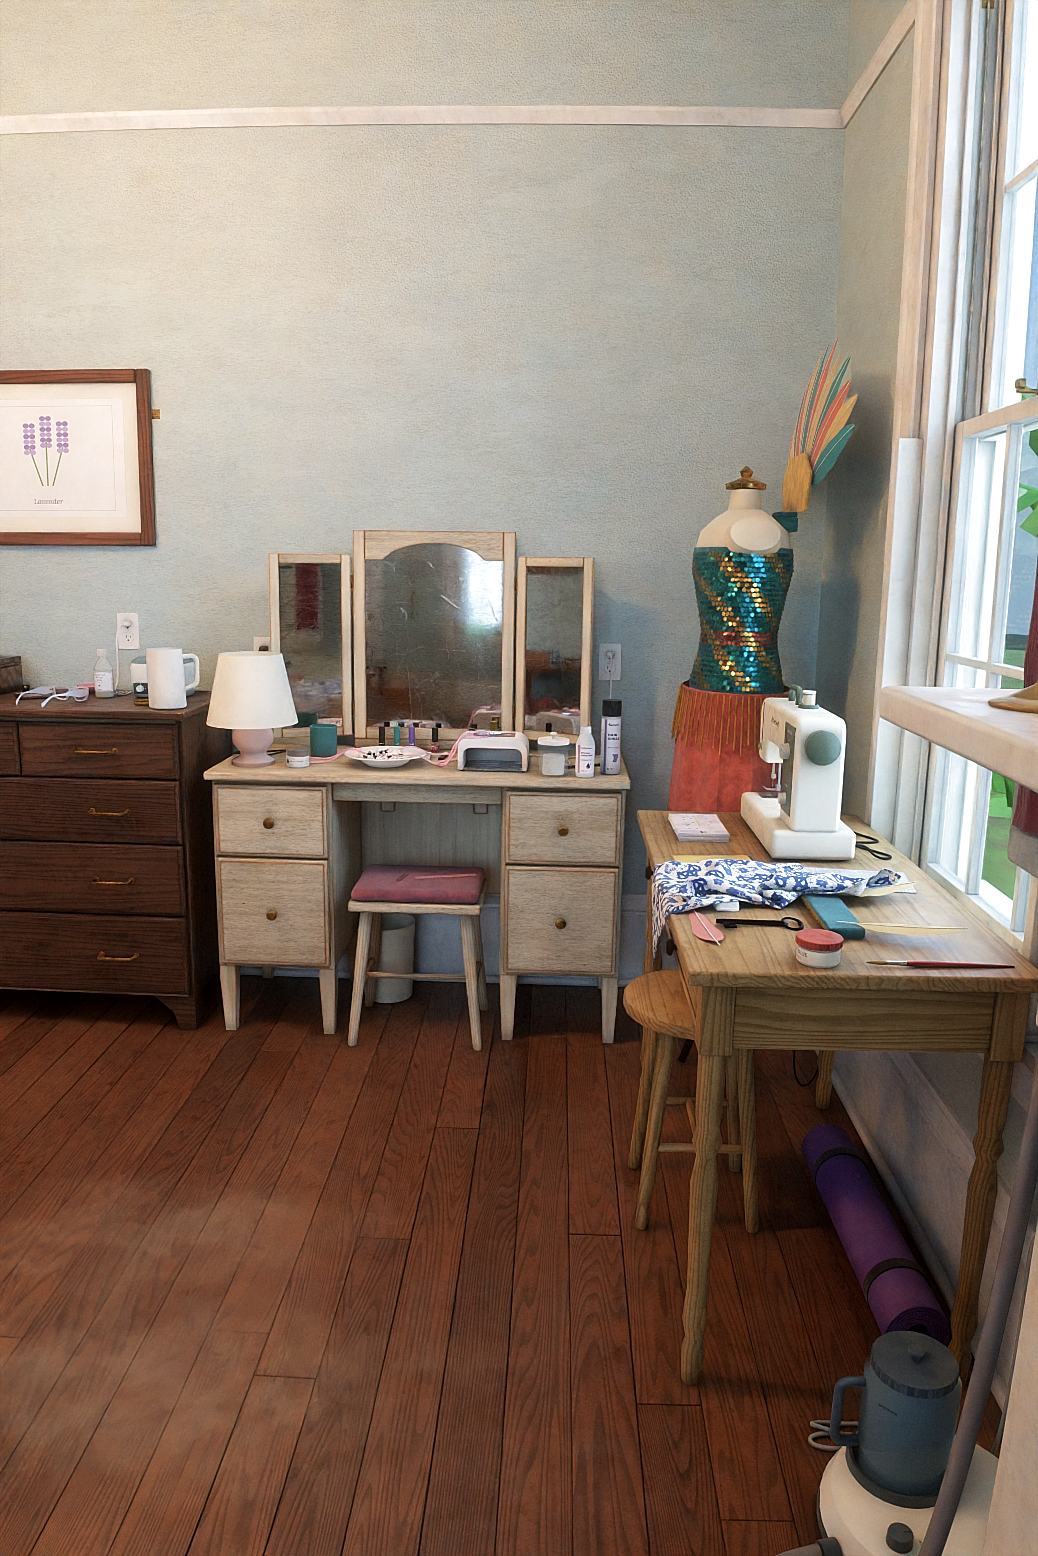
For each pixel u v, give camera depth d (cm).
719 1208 221.5
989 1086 159.9
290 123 297.9
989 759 69.4
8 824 291.2
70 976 299.0
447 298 306.5
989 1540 98.5
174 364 312.8
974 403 224.6
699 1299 168.3
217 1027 304.7
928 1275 199.5
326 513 319.5
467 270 304.8
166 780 288.2
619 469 313.8
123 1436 158.3
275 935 294.2
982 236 218.4
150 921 294.9
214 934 317.7
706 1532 143.8
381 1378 172.3
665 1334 183.7
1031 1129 117.7
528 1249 207.1
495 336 308.0
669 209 299.4
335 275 306.4
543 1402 167.8
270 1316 186.4
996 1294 119.9
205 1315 186.1
